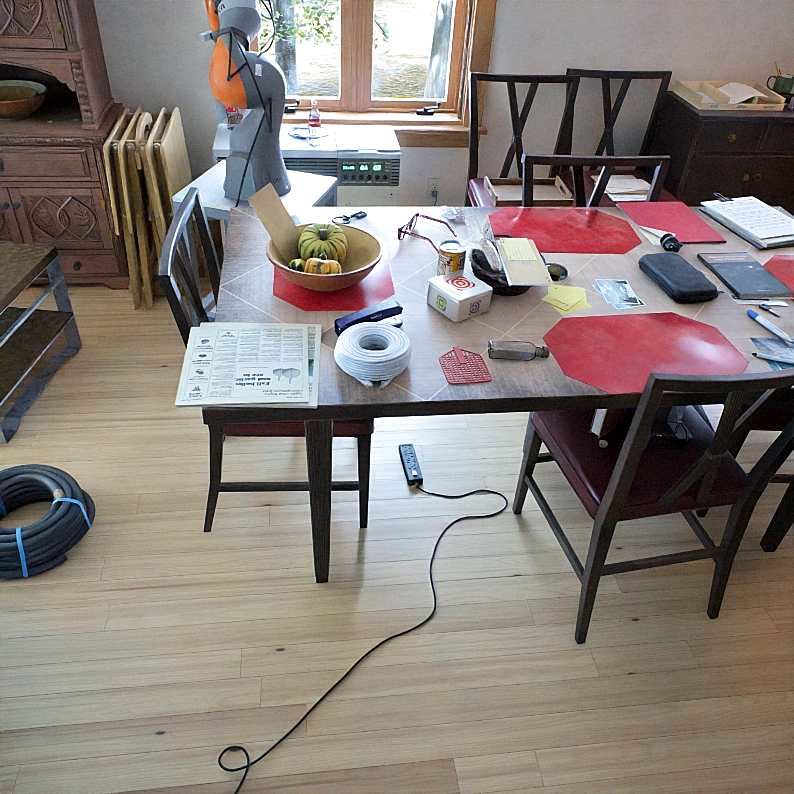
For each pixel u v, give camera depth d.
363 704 1.762
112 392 2.662
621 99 3.354
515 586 2.066
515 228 2.206
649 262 1.997
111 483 2.300
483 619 1.973
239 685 1.784
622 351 1.698
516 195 3.151
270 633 1.904
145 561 2.066
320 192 2.540
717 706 1.808
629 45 3.265
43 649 1.833
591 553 1.790
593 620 1.990
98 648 1.843
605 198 3.190
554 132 3.475
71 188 2.944
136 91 3.129
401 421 2.618
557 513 2.300
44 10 2.581
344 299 1.819
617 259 2.082
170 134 2.805
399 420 2.622
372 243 1.895
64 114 2.971
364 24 3.177
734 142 3.212
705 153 3.229
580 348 1.699
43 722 1.686
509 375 1.602
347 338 1.582
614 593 2.065
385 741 1.694
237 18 2.256
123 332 2.974
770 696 1.837
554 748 1.702
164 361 2.831
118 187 2.762
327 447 1.698
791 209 3.464
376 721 1.730
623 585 2.089
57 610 1.924
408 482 2.349
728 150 3.232
